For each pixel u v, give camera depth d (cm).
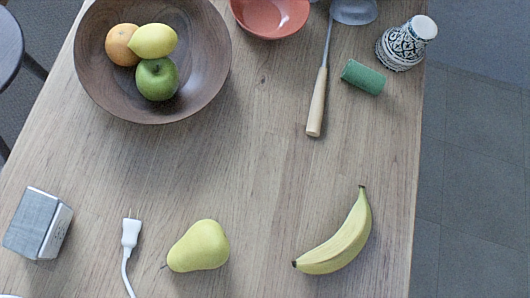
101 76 80.1
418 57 80.1
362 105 80.2
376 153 76.0
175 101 78.5
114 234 69.7
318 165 75.0
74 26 87.6
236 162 75.2
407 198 72.4
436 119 173.6
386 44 81.8
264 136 77.4
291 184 73.5
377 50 84.5
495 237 152.4
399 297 65.4
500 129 171.5
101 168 74.6
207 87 77.4
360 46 86.0
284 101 80.5
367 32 87.5
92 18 81.9
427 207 157.6
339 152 76.1
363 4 87.3
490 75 181.1
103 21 83.9
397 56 80.4
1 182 73.3
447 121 173.2
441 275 146.8
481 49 169.6
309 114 78.1
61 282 66.3
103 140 76.9
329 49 85.6
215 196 72.6
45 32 191.1
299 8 85.4
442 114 174.6
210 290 65.9
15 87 179.0
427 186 161.2
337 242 66.4
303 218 70.9
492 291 144.2
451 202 158.4
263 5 89.5
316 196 72.6
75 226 70.2
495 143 168.8
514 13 148.1
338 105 80.2
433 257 149.5
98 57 81.8
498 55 168.9
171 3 86.0
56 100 80.3
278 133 77.7
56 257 67.9
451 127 172.0
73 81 82.1
